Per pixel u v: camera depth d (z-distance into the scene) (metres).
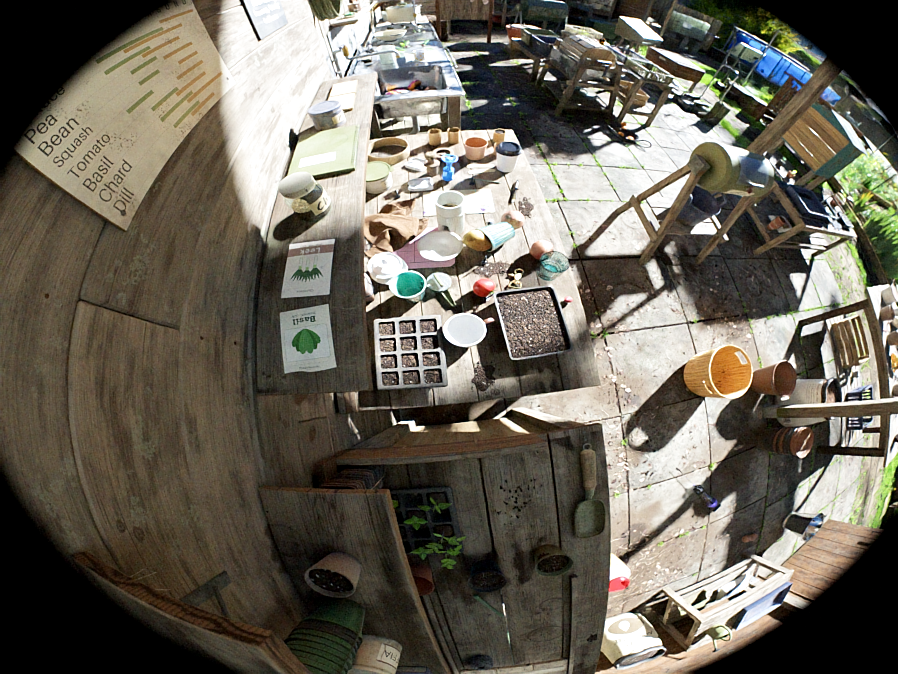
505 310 0.867
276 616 0.207
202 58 0.203
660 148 2.247
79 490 0.096
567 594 0.549
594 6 3.056
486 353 0.873
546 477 0.677
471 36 3.288
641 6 2.435
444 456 0.597
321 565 0.266
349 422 0.832
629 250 1.872
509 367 0.861
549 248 0.896
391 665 0.179
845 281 1.876
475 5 2.265
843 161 1.123
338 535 0.331
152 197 0.235
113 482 0.137
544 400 1.595
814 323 1.722
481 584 0.521
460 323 0.880
